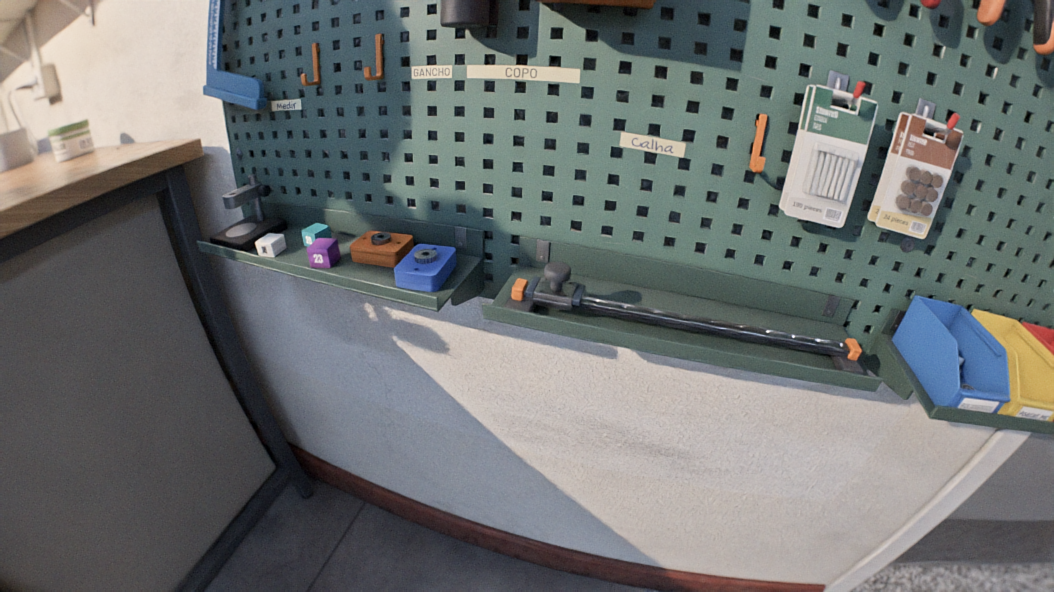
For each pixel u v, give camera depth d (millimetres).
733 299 368
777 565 612
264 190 444
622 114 322
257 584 665
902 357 296
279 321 654
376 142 401
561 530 716
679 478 549
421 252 385
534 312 348
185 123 503
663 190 344
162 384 517
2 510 244
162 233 491
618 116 324
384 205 437
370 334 584
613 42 294
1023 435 318
